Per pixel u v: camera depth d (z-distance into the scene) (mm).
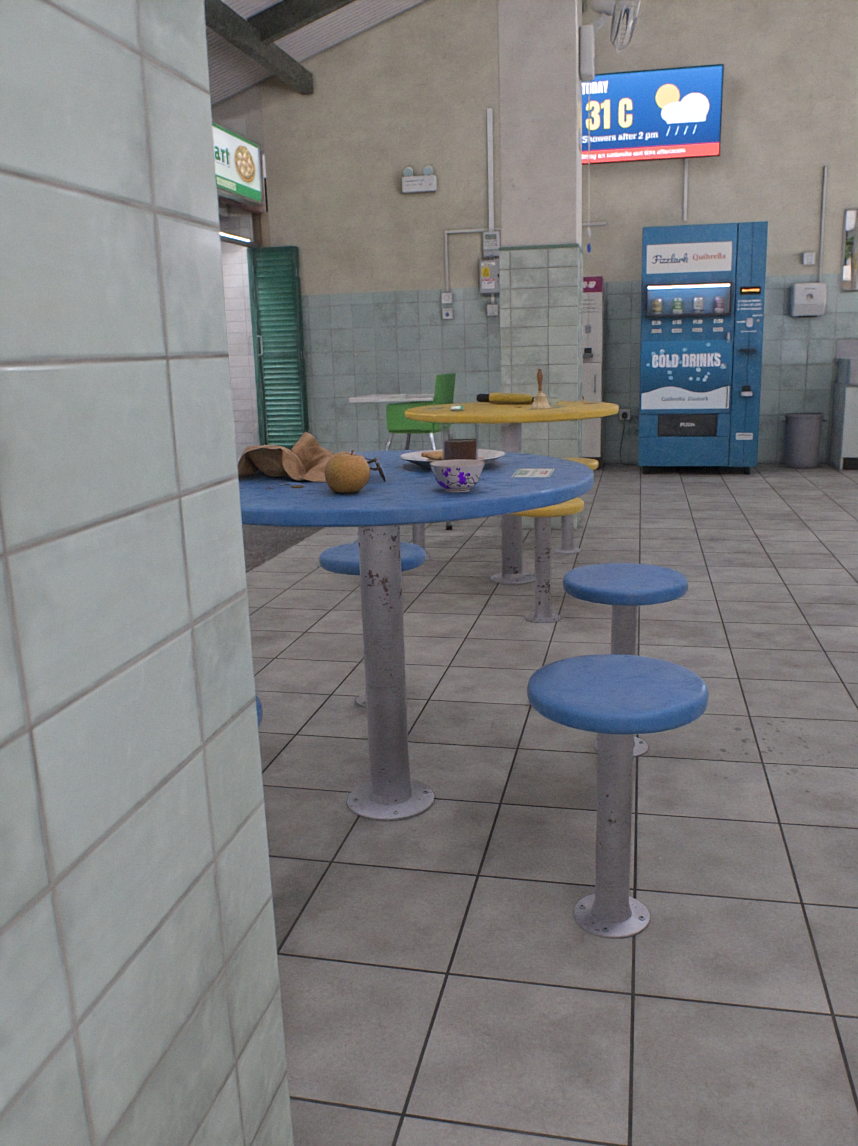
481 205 7686
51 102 523
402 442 8307
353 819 2040
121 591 610
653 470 7459
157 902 664
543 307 4913
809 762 2242
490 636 3305
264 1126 869
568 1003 1444
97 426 578
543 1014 1421
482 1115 1233
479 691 2780
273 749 2415
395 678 2017
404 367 8144
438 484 1759
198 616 719
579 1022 1401
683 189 7329
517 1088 1278
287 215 8047
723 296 6744
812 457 7304
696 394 6946
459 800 2112
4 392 492
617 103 7091
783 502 5830
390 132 7701
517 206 4828
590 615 3523
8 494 497
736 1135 1186
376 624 1983
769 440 7639
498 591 3910
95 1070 588
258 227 8176
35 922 526
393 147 7724
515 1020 1410
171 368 668
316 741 2457
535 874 1805
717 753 2309
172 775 683
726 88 7092
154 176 637
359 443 8394
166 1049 680
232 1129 797
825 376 7431
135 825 633
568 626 3394
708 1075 1288
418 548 2646
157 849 663
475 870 1826
